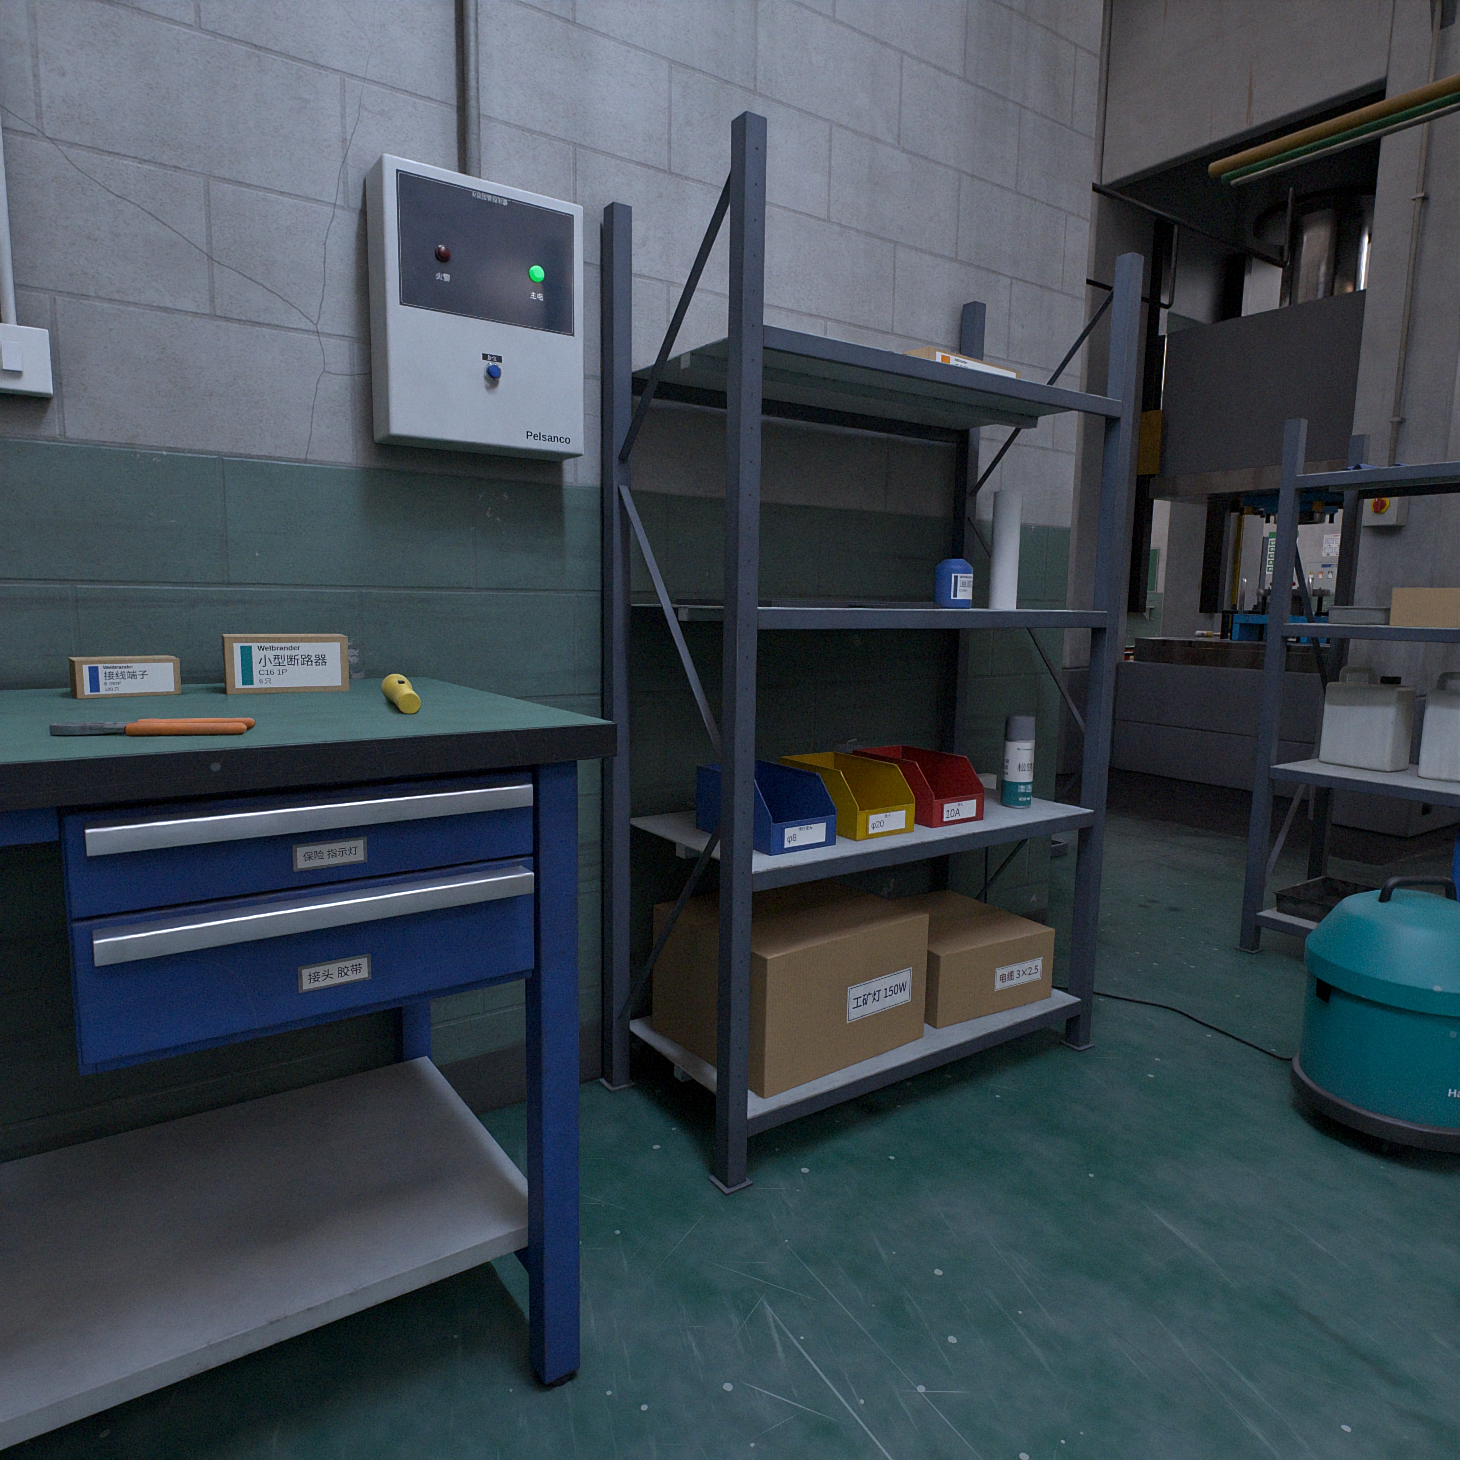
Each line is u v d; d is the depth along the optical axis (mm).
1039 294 2501
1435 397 4078
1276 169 3305
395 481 1648
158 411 1443
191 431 1470
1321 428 5018
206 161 1441
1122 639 5912
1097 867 2143
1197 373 5533
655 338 1894
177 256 1434
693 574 2007
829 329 2131
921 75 2194
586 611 1879
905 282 2239
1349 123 2989
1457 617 2447
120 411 1417
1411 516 4176
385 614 1665
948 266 2310
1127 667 5833
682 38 1851
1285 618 2697
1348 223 5167
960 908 2288
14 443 1352
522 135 1701
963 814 1964
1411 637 2438
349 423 1596
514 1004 1891
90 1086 1497
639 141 1826
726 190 1494
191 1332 1048
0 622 1366
